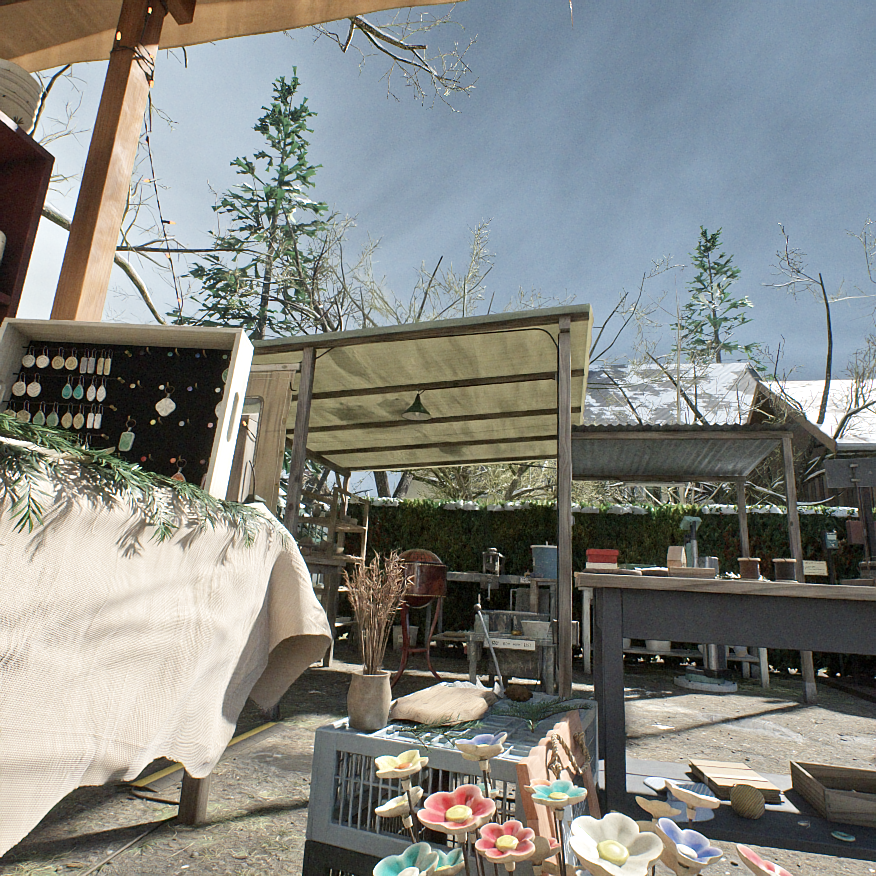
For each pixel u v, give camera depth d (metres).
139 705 0.648
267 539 0.945
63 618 0.553
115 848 1.528
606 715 1.190
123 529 0.641
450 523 6.749
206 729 0.781
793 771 1.383
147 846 1.548
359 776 1.112
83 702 0.580
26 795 0.510
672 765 1.522
